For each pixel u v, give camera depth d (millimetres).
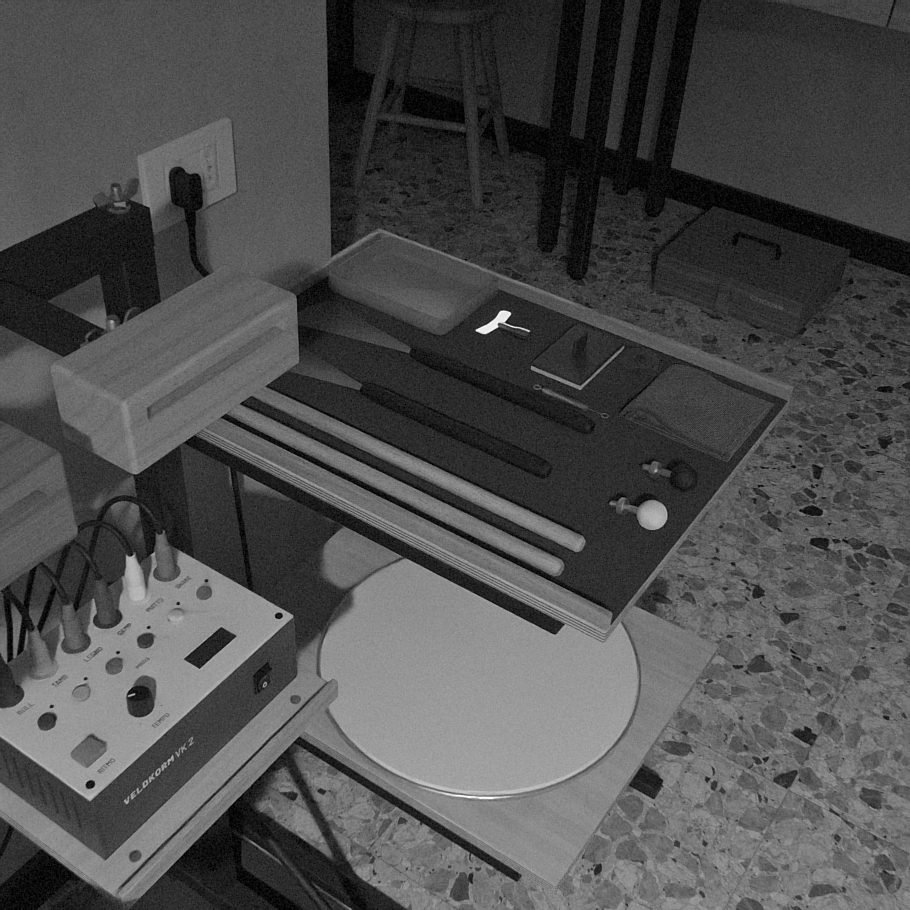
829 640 1766
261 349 656
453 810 1156
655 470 1000
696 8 2498
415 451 1022
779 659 1731
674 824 1502
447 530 925
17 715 808
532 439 1044
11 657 917
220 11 1062
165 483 949
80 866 807
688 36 2524
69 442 1119
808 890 1439
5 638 1153
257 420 1025
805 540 1938
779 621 1791
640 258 2652
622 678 1286
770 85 2616
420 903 1399
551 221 2592
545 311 1213
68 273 771
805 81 2567
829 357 2373
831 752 1603
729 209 2818
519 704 1251
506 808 1161
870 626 1793
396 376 1109
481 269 1246
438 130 3142
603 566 922
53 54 928
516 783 1173
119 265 815
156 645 864
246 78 1126
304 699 929
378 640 1311
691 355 1146
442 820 1154
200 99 1085
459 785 1167
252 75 1131
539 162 3019
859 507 2011
